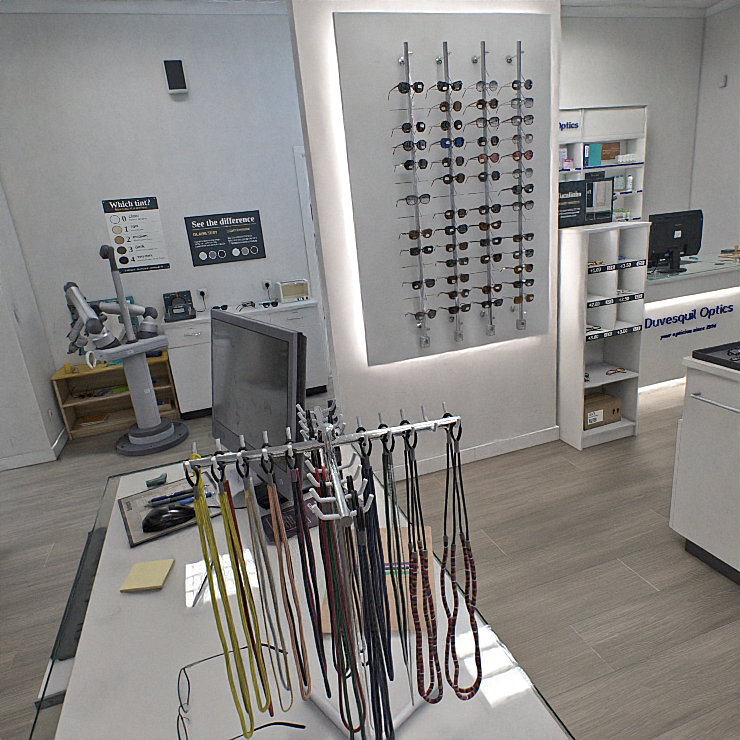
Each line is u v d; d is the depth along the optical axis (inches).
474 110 106.77
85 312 147.34
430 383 123.93
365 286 108.98
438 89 97.07
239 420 48.24
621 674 71.79
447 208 110.32
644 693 68.83
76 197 167.02
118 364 174.28
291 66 177.02
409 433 19.78
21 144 159.00
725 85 219.12
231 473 51.35
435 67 102.10
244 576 20.26
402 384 121.62
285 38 174.29
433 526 108.34
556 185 121.10
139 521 45.92
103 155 166.43
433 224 110.25
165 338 159.39
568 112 203.44
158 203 174.85
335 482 17.41
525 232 117.67
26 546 115.59
